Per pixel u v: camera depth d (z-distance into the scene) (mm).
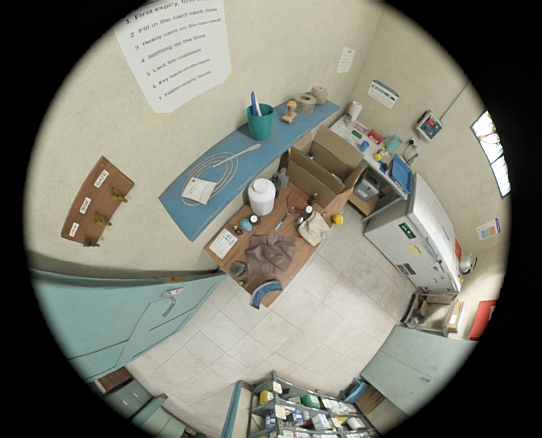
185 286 648
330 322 1306
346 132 1134
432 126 536
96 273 212
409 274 1271
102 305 168
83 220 136
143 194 286
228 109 330
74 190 102
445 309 662
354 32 252
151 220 360
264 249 774
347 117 1124
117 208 229
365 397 601
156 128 211
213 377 1012
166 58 108
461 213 663
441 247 718
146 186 281
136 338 380
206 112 286
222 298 1394
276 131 410
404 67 379
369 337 1188
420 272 1071
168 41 79
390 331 1173
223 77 233
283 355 1177
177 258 629
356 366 1037
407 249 1107
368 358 1061
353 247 1589
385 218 1272
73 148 68
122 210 246
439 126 468
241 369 1093
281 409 477
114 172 171
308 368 1096
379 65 548
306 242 826
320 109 472
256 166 364
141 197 284
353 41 326
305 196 918
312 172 713
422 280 1152
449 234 759
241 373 1069
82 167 103
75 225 117
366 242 1608
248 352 1186
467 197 515
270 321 1325
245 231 840
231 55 191
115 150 157
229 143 391
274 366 1120
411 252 1073
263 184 666
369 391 657
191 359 1087
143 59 78
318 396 807
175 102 202
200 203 328
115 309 227
